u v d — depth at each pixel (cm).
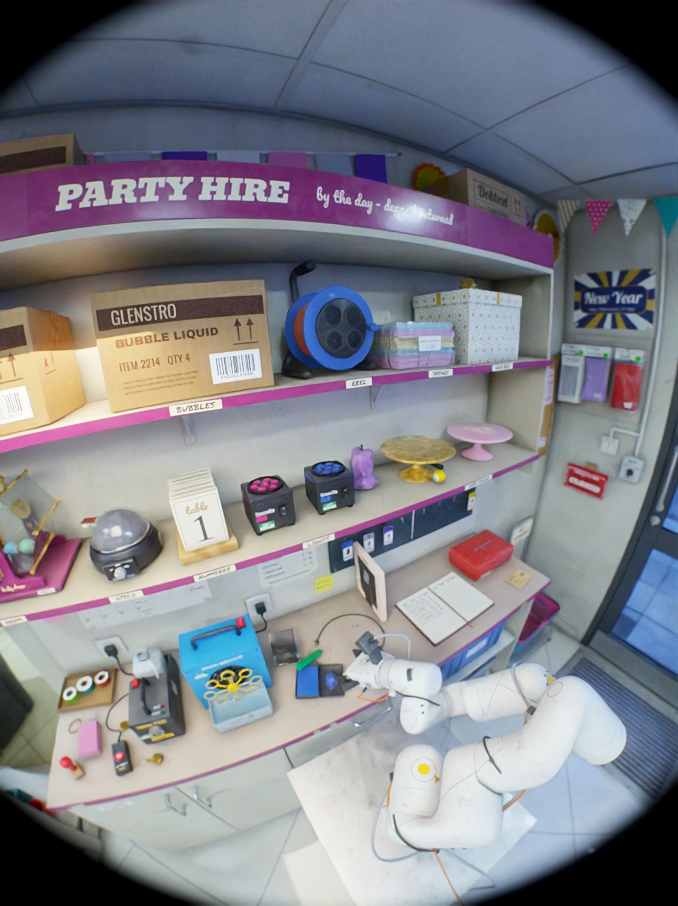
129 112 48.6
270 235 52.6
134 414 46.4
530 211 111.0
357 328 66.6
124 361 45.4
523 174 91.6
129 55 34.1
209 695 70.5
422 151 82.9
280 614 106.8
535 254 80.2
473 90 52.0
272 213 48.3
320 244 61.2
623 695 115.5
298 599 108.4
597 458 139.9
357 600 112.6
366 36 38.3
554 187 97.2
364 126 70.7
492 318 79.4
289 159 67.6
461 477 93.0
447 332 74.8
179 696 72.8
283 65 45.4
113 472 70.2
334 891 62.3
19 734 102.8
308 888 63.4
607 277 115.1
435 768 38.6
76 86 36.9
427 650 89.0
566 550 163.0
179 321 47.8
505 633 129.2
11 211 30.3
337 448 97.4
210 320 50.2
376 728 68.6
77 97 39.9
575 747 28.9
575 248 124.3
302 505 83.8
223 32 34.4
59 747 53.4
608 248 110.1
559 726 27.9
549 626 173.0
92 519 65.4
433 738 64.0
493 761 31.3
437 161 86.2
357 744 64.7
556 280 130.4
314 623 103.3
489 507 151.6
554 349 142.9
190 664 66.5
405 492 87.0
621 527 131.1
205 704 70.9
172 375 49.8
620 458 128.4
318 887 63.7
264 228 48.7
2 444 37.4
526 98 51.3
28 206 31.3
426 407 109.1
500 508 157.3
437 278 96.2
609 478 135.0
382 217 57.1
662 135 48.6
